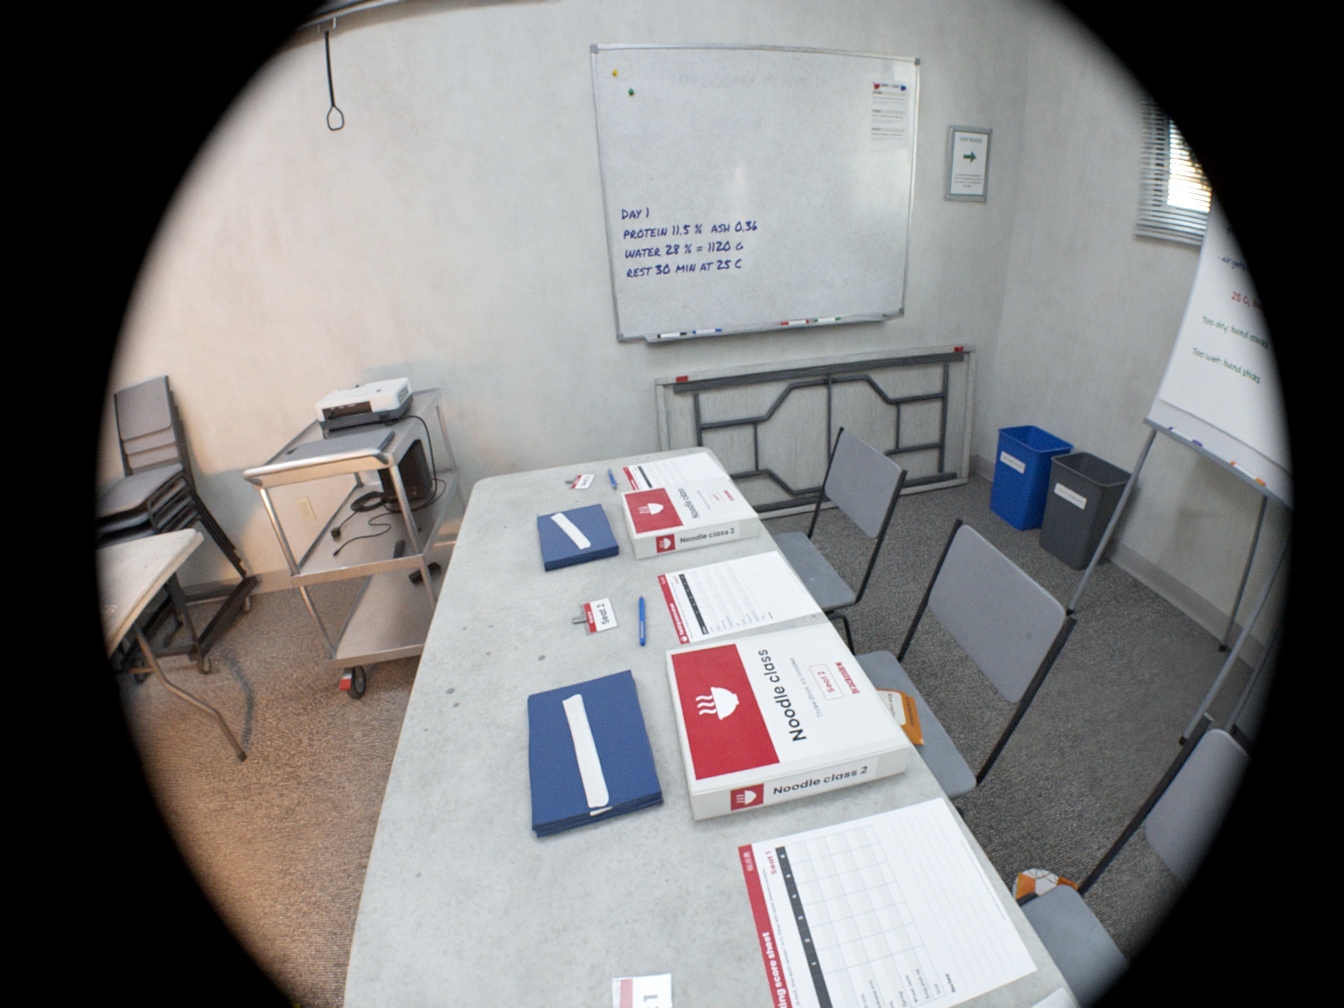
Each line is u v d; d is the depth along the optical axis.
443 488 2.141
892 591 2.250
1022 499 2.530
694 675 0.815
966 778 0.986
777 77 2.072
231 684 1.915
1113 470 2.214
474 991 0.487
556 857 0.617
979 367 2.916
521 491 1.513
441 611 1.048
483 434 2.440
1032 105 2.289
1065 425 2.504
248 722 1.748
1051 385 2.552
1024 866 1.232
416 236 2.033
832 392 2.717
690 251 2.302
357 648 1.822
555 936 0.538
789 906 0.555
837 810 0.652
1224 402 1.364
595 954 0.522
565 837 0.639
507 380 2.365
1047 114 2.219
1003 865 1.243
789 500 2.835
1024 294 2.620
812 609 0.994
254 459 2.220
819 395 2.706
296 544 2.431
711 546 1.205
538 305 2.263
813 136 2.205
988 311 2.779
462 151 1.944
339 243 1.967
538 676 0.883
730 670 0.819
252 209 1.818
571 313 2.309
